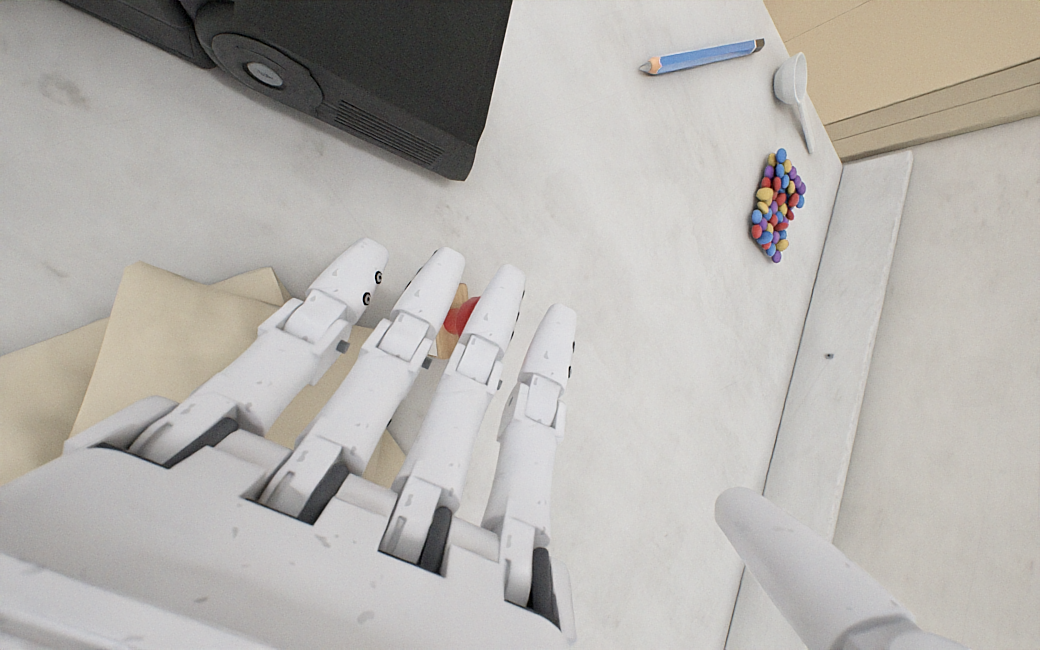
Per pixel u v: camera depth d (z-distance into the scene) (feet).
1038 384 1.036
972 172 1.313
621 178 0.873
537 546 0.266
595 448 0.878
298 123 0.523
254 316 0.438
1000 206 1.228
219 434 0.207
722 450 1.187
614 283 0.880
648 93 0.906
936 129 1.407
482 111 0.476
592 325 0.850
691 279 1.044
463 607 0.174
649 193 0.929
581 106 0.795
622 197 0.878
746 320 1.221
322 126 0.539
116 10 0.393
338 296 0.316
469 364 0.340
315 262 0.544
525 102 0.720
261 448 0.213
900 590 1.076
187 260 0.468
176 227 0.461
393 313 0.349
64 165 0.409
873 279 1.348
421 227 0.625
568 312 0.410
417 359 0.316
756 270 1.237
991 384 1.098
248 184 0.497
